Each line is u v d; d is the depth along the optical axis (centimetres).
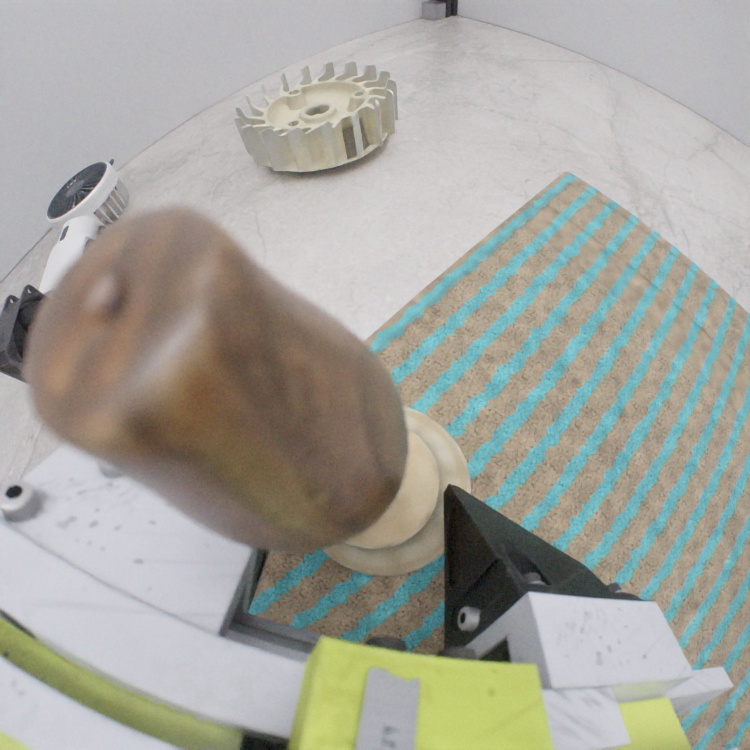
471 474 16.0
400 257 21.1
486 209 22.0
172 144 30.3
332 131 20.7
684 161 23.5
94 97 22.8
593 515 14.6
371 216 22.6
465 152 24.5
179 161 28.5
